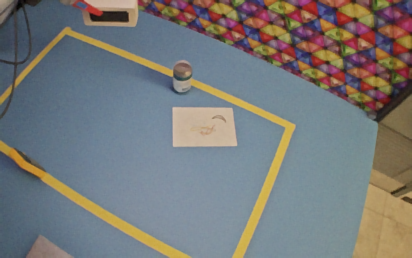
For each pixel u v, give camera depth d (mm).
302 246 805
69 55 1046
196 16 1093
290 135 977
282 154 940
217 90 1032
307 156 947
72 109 938
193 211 826
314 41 936
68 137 889
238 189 871
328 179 915
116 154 881
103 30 1122
